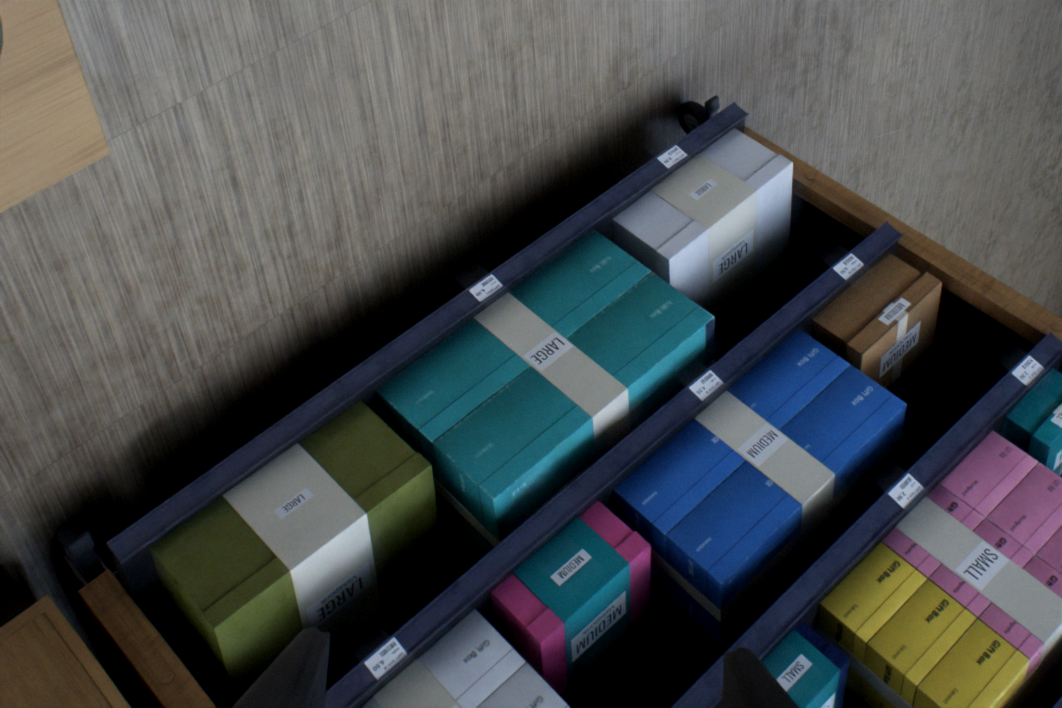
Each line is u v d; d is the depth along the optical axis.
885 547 1.971
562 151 2.463
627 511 2.031
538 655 1.877
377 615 2.074
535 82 2.320
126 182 1.821
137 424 2.038
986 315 2.289
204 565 1.883
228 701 1.952
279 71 1.915
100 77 1.719
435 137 2.206
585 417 2.043
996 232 4.196
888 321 2.234
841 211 2.432
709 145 2.459
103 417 1.985
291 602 1.906
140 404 2.023
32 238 1.760
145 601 1.954
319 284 2.173
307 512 1.938
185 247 1.944
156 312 1.962
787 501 2.003
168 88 1.798
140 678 1.865
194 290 1.993
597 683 2.124
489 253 2.450
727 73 2.730
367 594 2.029
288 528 1.920
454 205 2.319
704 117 2.612
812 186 2.469
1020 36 3.648
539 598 1.899
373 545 1.983
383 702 1.808
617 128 2.551
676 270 2.301
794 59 2.888
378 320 2.317
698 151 2.442
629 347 2.134
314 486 1.970
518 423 2.041
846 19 2.964
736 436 2.085
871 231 2.398
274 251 2.070
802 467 2.041
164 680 1.839
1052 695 2.093
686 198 2.366
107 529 2.096
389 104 2.097
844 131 3.198
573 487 1.989
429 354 2.144
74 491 2.013
